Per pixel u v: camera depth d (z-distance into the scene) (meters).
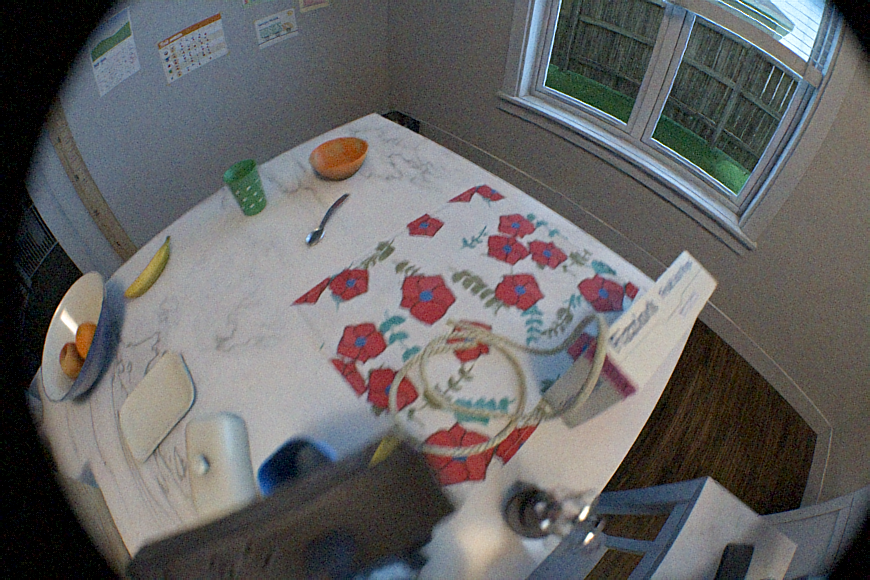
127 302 0.405
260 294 0.458
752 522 0.266
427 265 0.517
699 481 0.334
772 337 1.279
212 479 0.244
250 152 1.816
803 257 0.963
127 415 0.282
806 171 0.778
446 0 1.473
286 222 0.554
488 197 0.628
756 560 0.221
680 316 0.289
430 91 2.104
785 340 1.211
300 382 0.386
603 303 0.501
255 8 1.113
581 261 0.550
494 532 0.301
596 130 1.513
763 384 1.376
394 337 0.439
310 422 0.357
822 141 0.635
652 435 1.226
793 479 0.989
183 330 0.399
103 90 0.628
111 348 0.343
